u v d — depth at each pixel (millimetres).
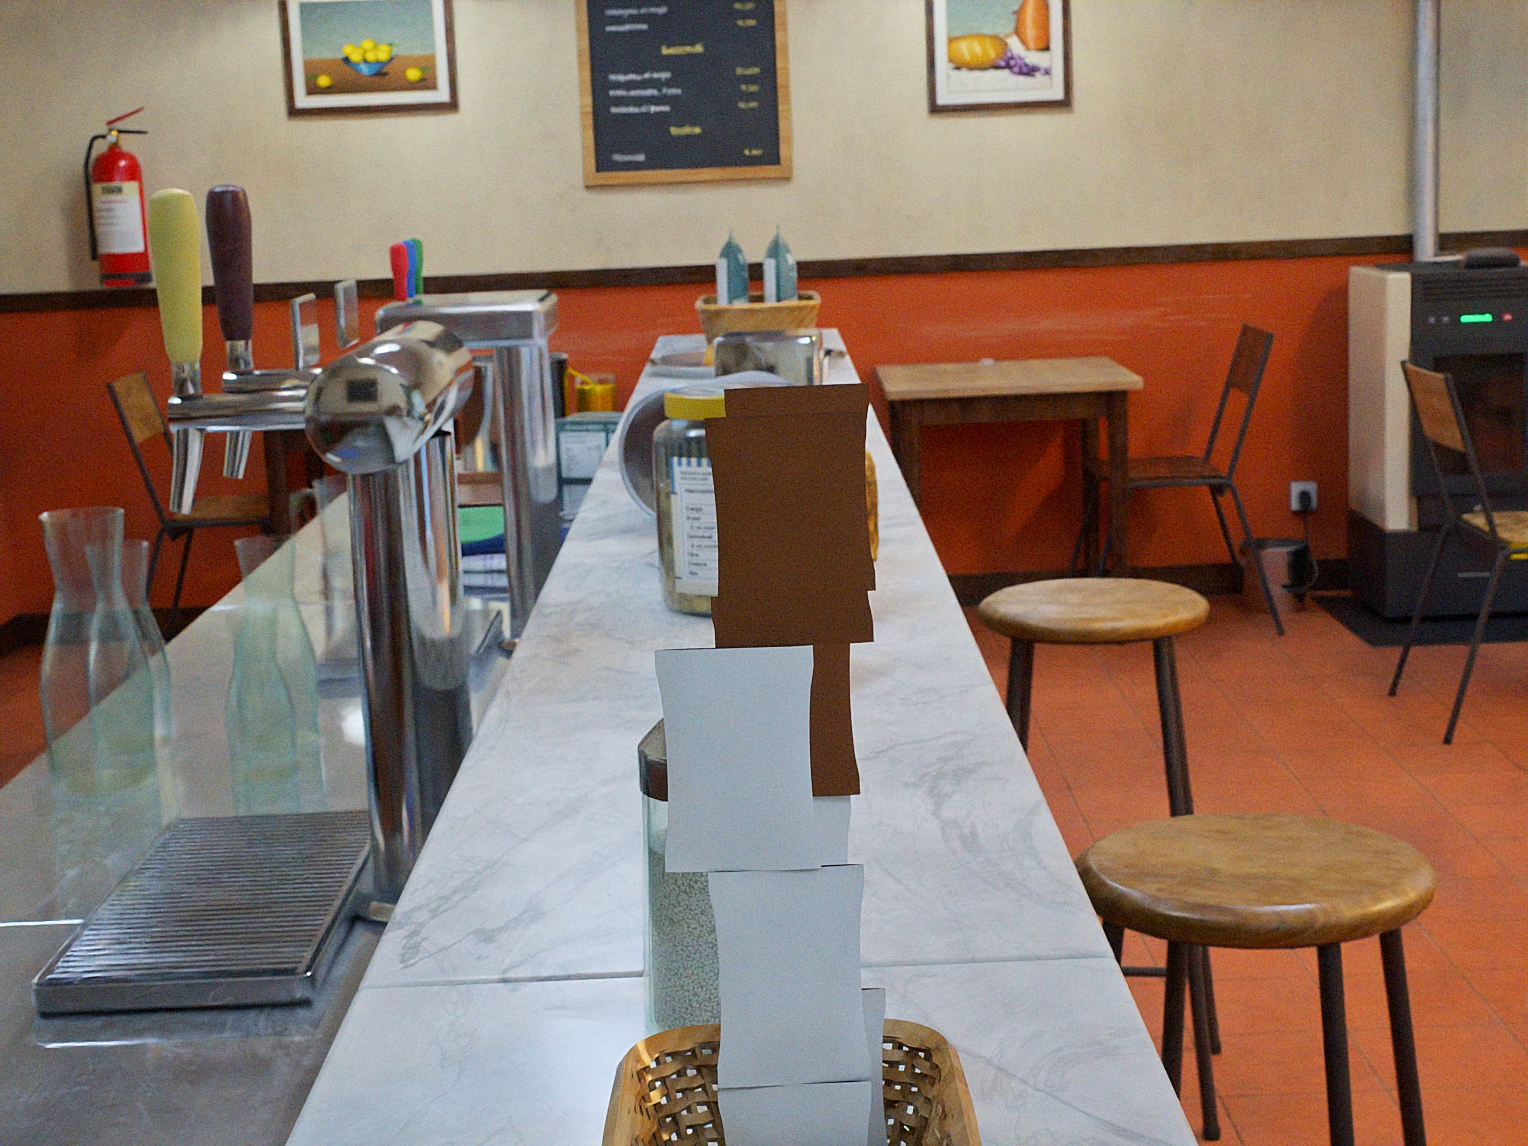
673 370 3536
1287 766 5479
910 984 989
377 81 7177
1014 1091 875
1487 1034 3847
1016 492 7422
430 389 1609
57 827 2030
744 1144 710
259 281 7298
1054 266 7289
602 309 7318
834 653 761
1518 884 4580
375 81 7177
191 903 1733
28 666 7171
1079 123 7229
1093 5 7170
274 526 6733
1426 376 5652
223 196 1754
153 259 1599
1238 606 7291
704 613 1782
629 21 7159
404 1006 989
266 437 6687
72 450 7385
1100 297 7320
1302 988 4084
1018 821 1214
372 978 1024
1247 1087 3677
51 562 7445
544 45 7181
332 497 7414
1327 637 6808
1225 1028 3919
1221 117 7228
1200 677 6387
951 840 1187
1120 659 6641
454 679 1722
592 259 7292
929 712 1449
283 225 7270
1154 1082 878
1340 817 5065
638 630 1730
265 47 7178
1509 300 6759
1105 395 6693
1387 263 7145
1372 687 6195
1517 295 6756
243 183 7247
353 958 1667
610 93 7195
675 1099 816
